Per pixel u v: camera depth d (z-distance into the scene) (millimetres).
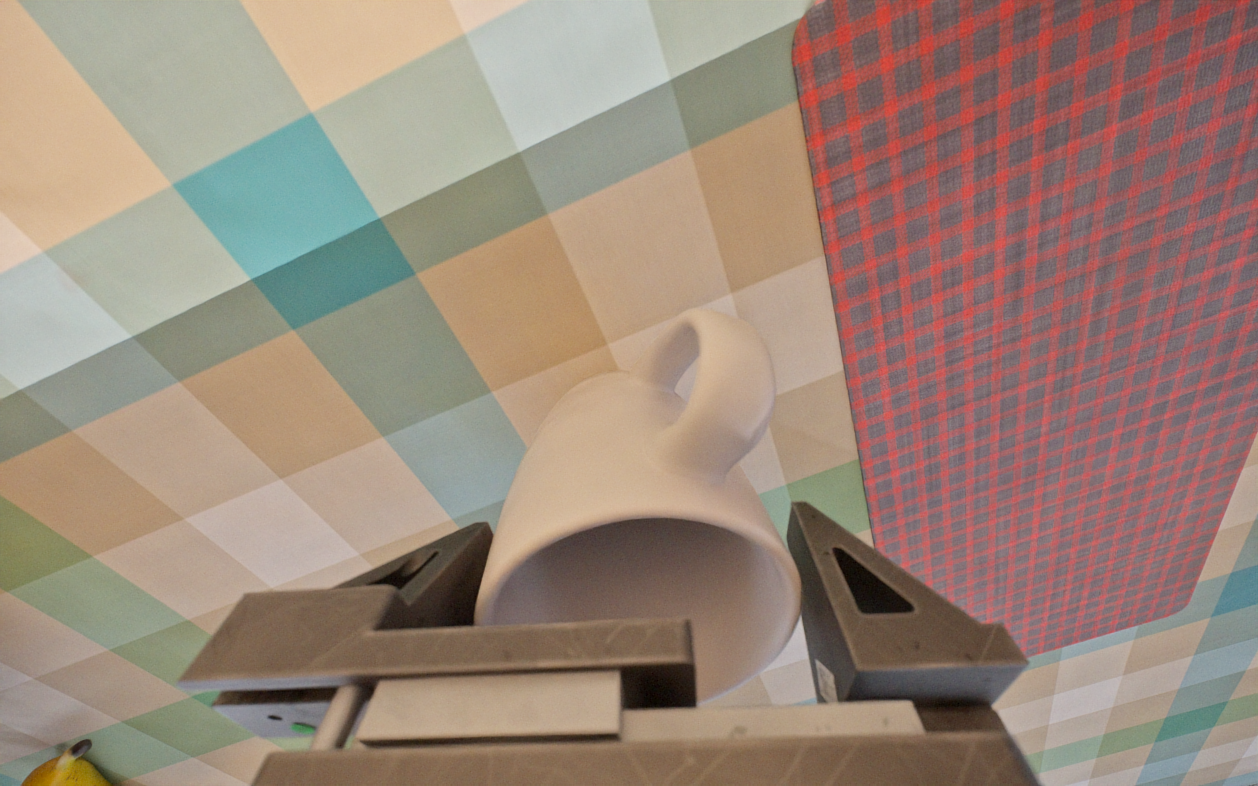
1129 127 158
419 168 147
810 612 115
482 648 73
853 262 173
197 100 134
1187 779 486
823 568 106
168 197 145
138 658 250
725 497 103
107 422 181
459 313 172
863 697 94
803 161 156
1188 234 179
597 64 138
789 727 66
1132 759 445
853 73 143
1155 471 244
